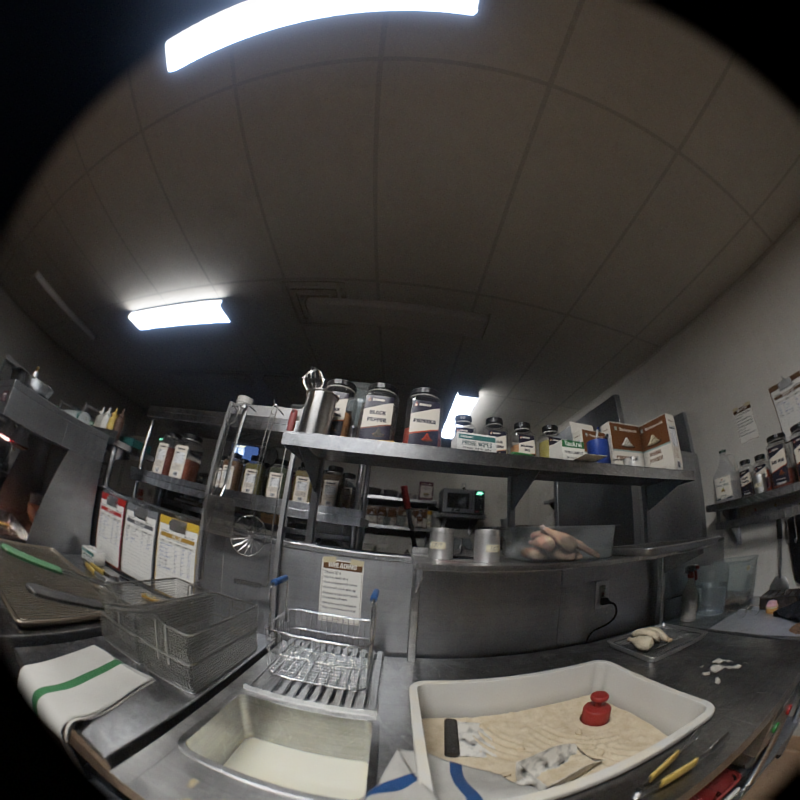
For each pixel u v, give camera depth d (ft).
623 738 1.077
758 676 0.732
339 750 1.104
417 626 2.470
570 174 2.561
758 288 2.604
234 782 0.382
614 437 3.598
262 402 10.383
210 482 2.668
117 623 0.870
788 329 2.149
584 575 3.005
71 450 1.684
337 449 2.310
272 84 1.145
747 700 0.582
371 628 1.823
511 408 9.812
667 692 1.151
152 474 2.936
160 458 3.227
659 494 3.283
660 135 1.482
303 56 0.872
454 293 5.138
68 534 1.481
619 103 1.299
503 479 13.138
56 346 4.167
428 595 2.731
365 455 2.842
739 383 3.425
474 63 1.228
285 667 1.645
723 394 3.834
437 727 1.550
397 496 12.198
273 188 2.781
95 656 0.522
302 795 0.470
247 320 5.742
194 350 6.697
